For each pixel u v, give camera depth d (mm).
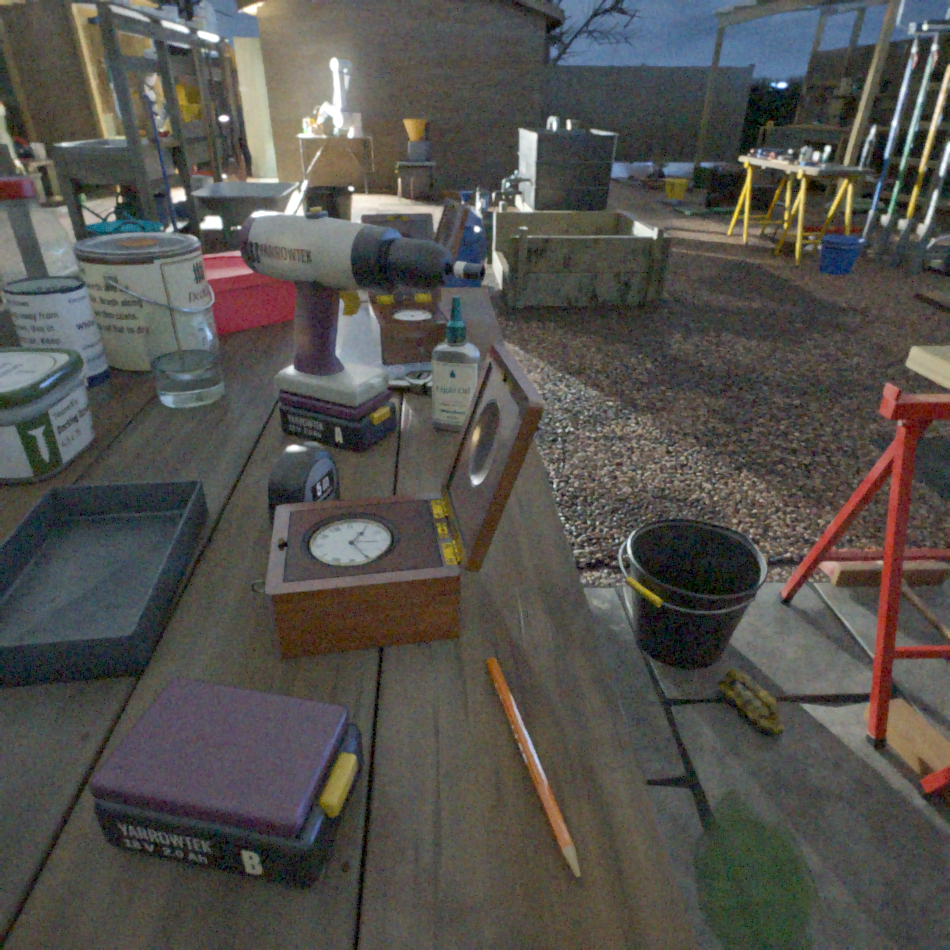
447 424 756
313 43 8965
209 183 6523
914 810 1304
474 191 9965
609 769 378
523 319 4190
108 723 402
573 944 301
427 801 359
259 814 300
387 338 928
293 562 450
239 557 547
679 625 1524
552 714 411
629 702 1519
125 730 398
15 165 4142
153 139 4872
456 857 333
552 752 387
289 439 738
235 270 1078
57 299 730
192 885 321
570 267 4354
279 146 9528
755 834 1252
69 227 6717
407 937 302
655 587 1507
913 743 1393
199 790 309
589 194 5530
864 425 2855
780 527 2157
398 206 8513
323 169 9699
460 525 470
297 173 9711
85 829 345
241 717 346
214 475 665
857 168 5343
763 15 9756
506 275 4599
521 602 502
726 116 14317
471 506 455
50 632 465
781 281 5140
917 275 5340
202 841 312
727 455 2592
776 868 1200
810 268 5550
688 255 6006
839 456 2603
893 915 1139
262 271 676
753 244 6491
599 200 5559
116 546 554
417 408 817
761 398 3105
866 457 2604
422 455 709
